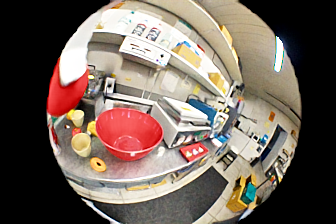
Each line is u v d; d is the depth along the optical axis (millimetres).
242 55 976
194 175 1038
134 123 398
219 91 890
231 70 1086
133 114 391
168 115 503
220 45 640
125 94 596
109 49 329
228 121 1149
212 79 863
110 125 285
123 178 165
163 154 371
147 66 583
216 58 922
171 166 314
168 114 505
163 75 699
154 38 356
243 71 1515
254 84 1611
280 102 783
